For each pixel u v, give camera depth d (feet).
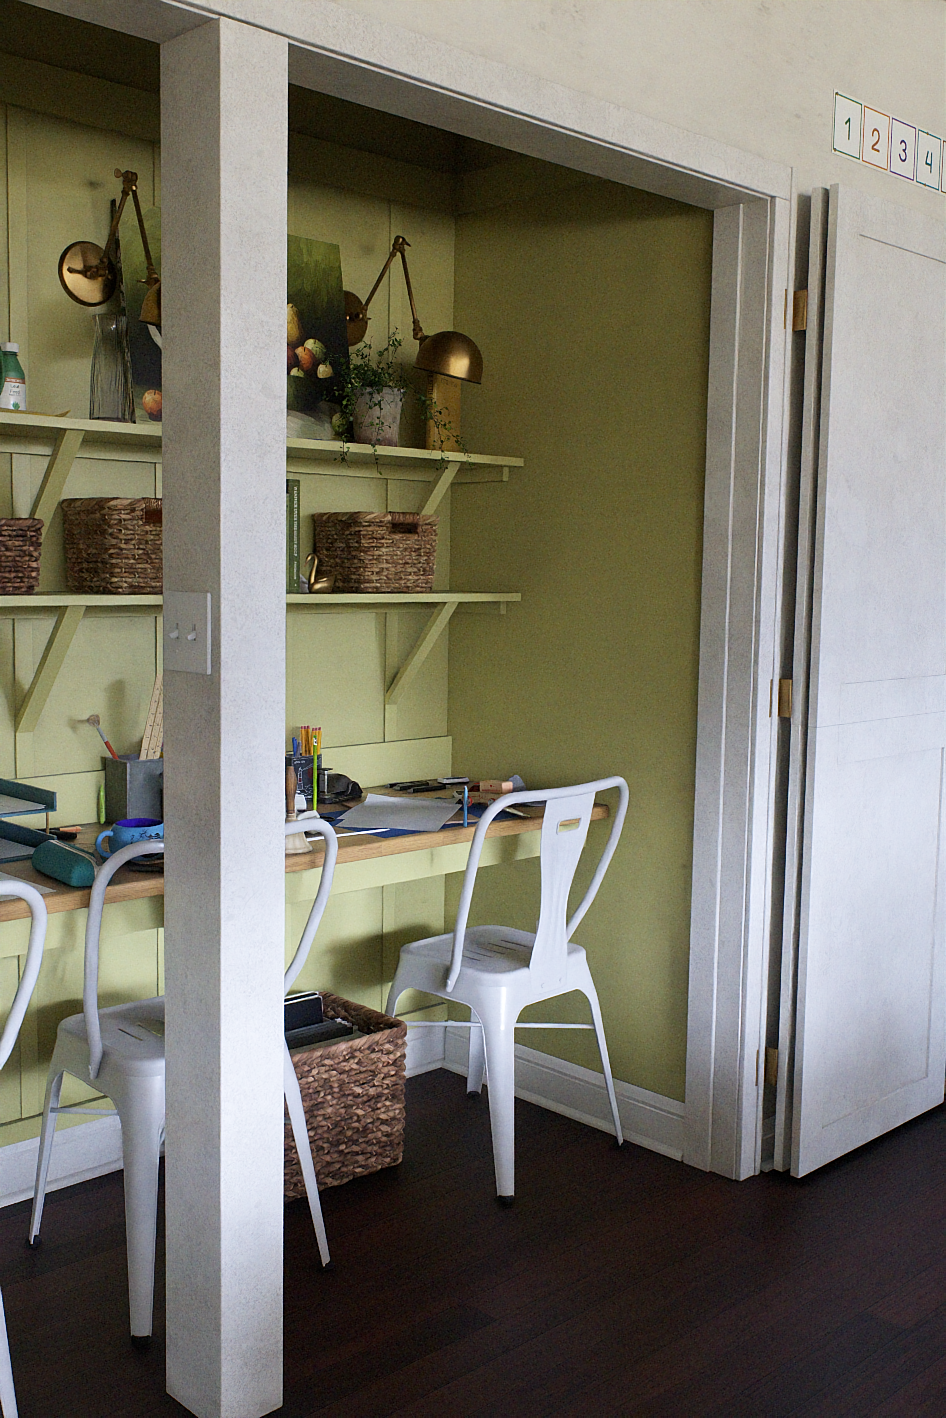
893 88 10.245
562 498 10.850
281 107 6.568
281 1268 7.132
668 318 10.030
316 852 8.784
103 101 9.253
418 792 11.107
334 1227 9.158
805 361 9.500
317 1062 9.495
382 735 11.444
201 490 6.623
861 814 10.146
